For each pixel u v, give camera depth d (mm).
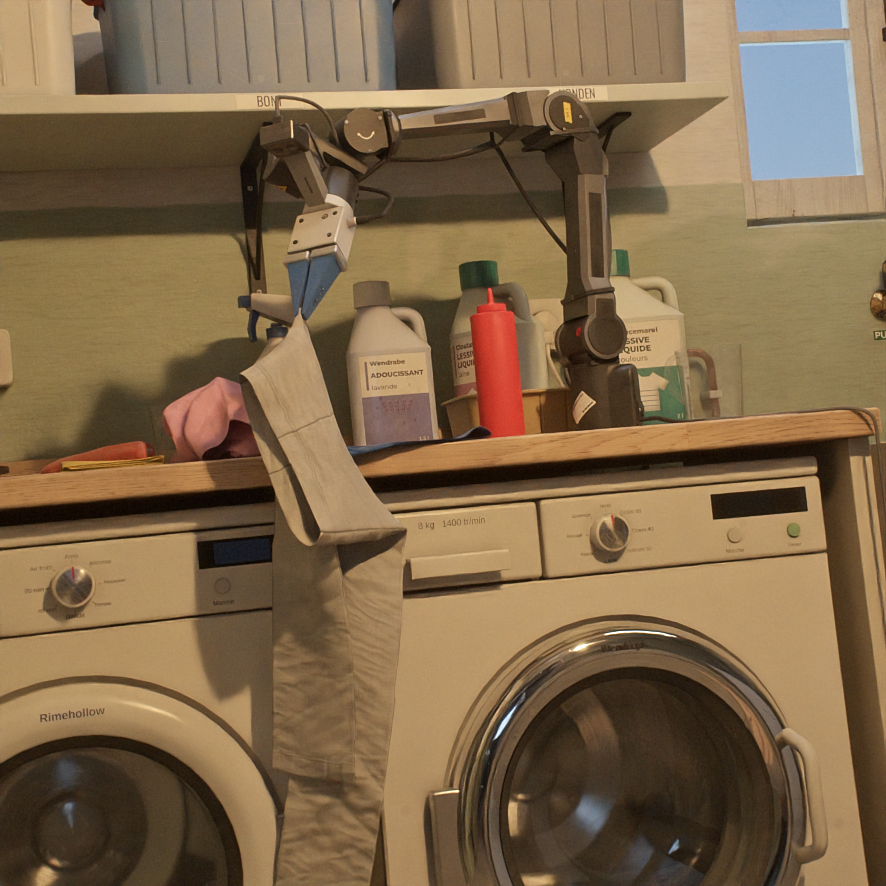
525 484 2017
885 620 2103
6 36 2187
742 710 2016
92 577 1862
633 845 2464
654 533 2051
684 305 2720
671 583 2054
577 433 1992
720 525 2074
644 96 2378
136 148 2389
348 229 1954
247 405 1831
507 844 1942
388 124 2021
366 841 1834
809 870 2060
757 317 2750
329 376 2563
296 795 1855
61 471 1931
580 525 2029
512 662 2002
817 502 2109
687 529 2063
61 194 2491
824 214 2974
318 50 2289
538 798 2424
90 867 2269
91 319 2483
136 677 1886
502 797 1938
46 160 2418
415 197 2626
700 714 2096
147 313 2505
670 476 2064
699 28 2779
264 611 1929
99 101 2187
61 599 1851
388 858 1935
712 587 2067
